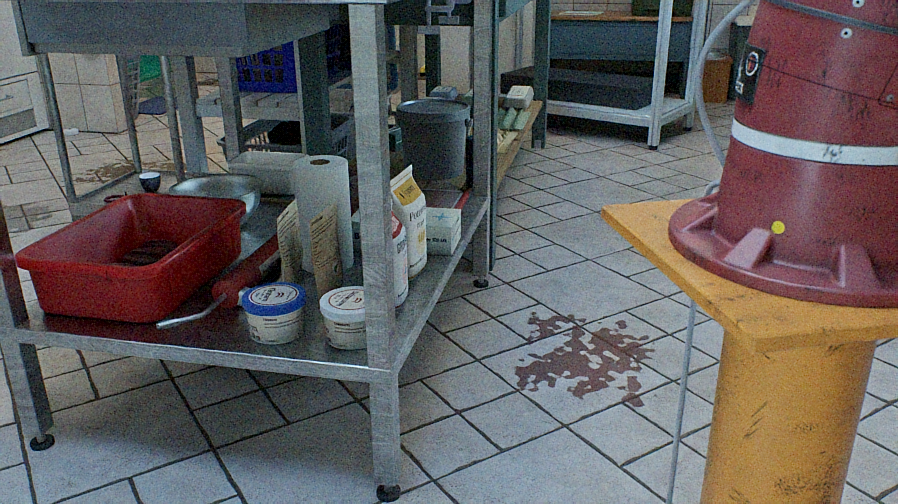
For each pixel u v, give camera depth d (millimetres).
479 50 1954
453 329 1977
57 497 1400
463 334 1949
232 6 1336
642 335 1936
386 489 1385
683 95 4578
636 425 1586
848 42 466
